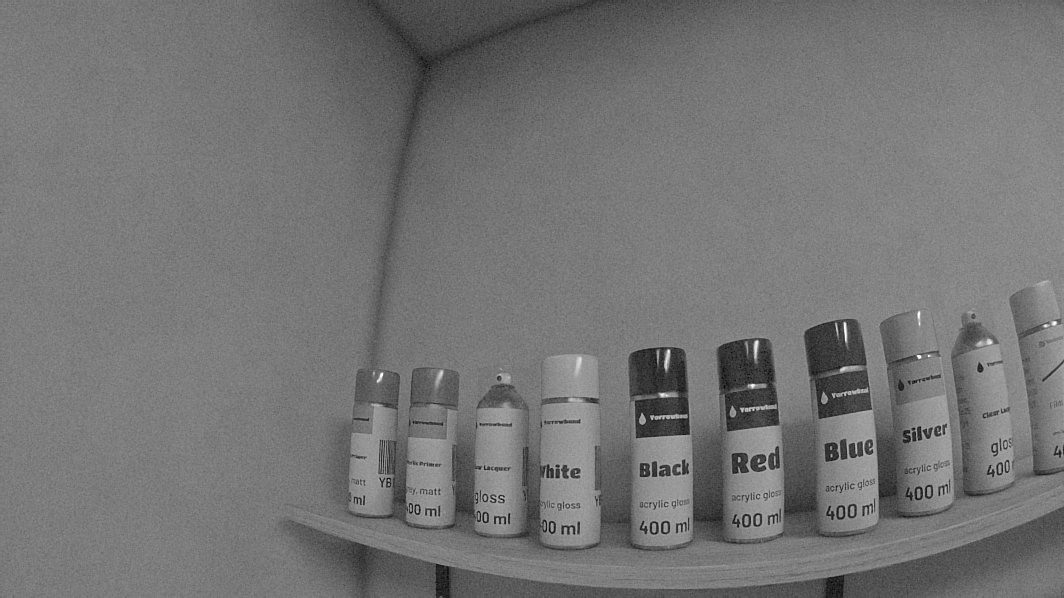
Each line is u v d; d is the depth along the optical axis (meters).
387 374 0.577
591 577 0.324
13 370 0.226
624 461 0.573
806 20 0.668
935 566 0.322
